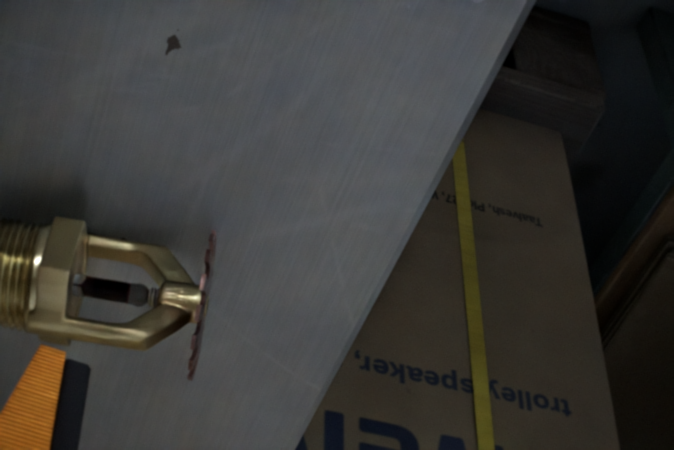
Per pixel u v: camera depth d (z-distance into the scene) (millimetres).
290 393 347
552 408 854
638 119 1256
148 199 295
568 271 962
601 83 1099
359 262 310
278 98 273
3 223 287
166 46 263
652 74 1120
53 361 81
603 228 1367
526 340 892
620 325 1123
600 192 1328
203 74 268
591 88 1088
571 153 1111
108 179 290
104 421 357
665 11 1160
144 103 274
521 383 860
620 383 1175
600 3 1156
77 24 259
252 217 299
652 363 1154
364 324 849
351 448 771
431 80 270
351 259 309
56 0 254
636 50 1194
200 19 258
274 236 303
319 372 341
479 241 951
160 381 344
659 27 1132
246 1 255
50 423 76
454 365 851
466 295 902
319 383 344
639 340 1130
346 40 262
